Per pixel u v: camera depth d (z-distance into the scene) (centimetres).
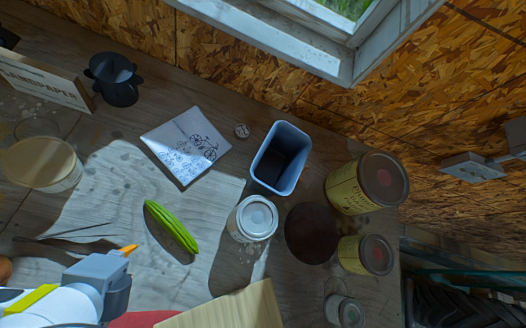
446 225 165.6
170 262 65.2
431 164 105.8
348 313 68.5
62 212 61.7
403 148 99.6
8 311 28.9
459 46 59.9
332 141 96.3
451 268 219.3
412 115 82.4
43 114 67.3
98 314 35.5
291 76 77.7
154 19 70.7
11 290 33.2
